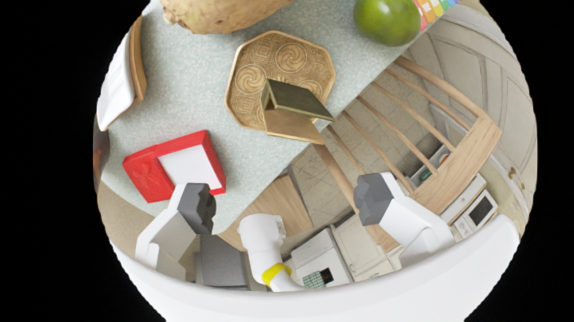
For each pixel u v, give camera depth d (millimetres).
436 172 345
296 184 983
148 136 167
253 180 270
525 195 473
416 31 128
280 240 639
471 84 680
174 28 113
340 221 2017
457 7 323
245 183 268
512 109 426
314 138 140
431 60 875
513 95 365
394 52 212
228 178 252
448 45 622
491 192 1166
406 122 1421
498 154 774
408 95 1251
